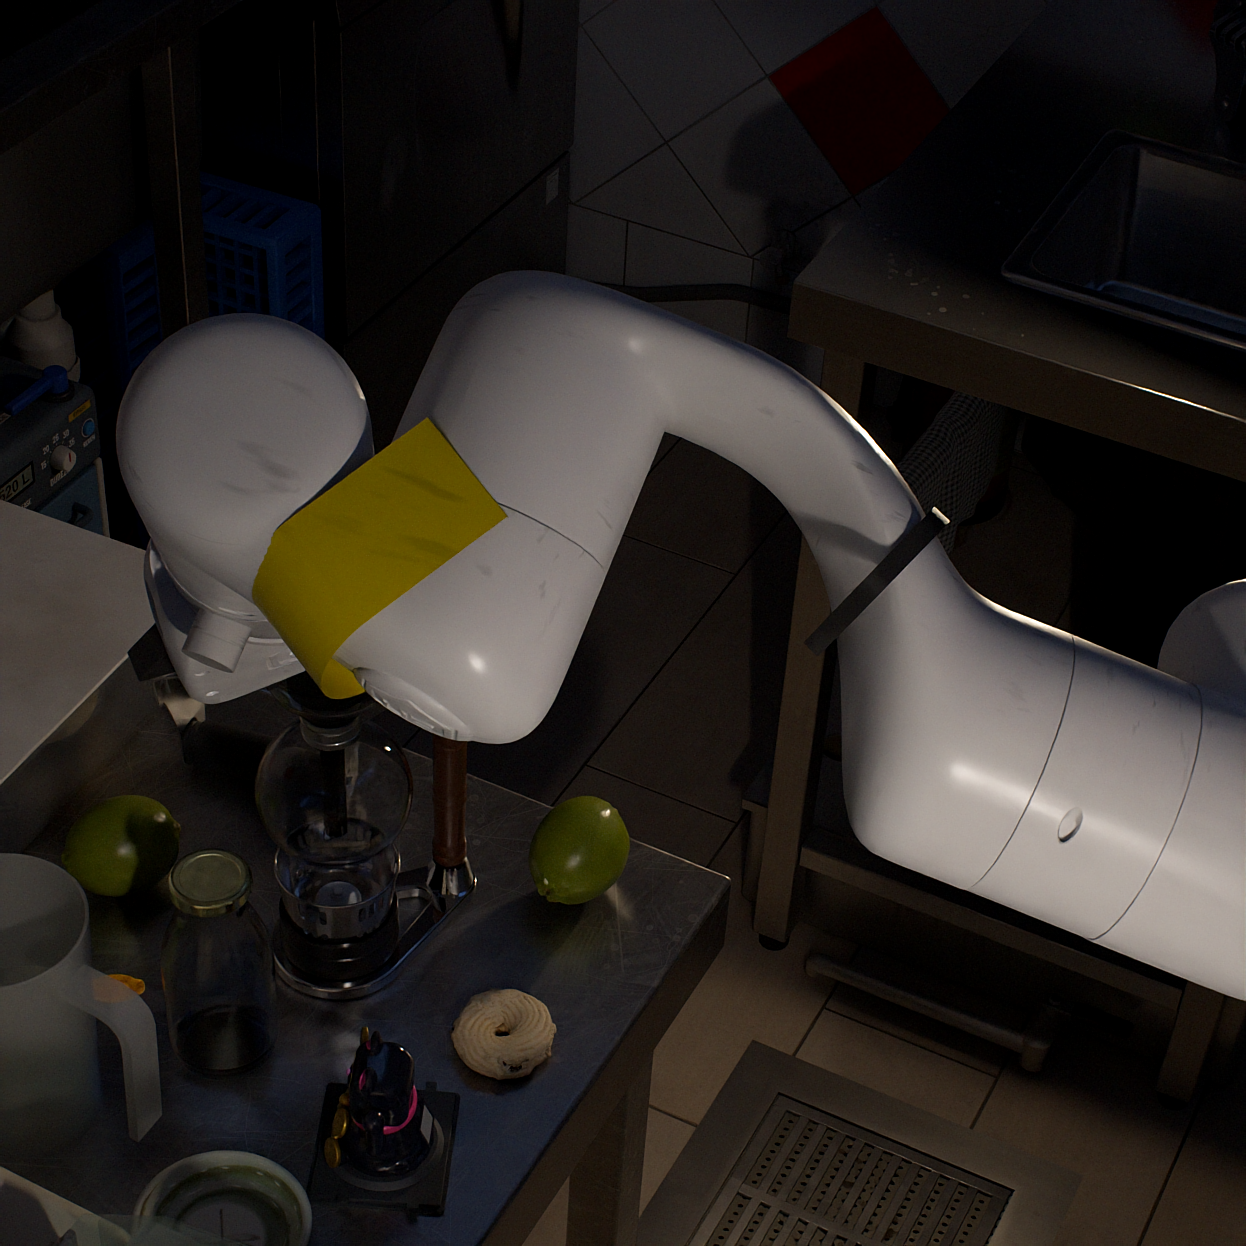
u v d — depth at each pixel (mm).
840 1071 2476
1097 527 2615
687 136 3328
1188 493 2524
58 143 2396
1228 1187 2381
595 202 3466
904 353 2060
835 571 729
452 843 1439
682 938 1456
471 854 1502
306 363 687
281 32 2740
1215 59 2466
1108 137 2303
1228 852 682
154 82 2450
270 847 1498
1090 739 683
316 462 681
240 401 682
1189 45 2489
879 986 2512
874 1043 2508
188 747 1534
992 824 685
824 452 700
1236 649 741
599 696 2915
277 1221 1266
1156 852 683
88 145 2445
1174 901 687
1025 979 2519
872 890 2479
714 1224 2311
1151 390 1968
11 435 2422
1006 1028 2471
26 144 2348
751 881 2631
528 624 681
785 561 3144
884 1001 2554
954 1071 2483
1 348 2694
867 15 3092
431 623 672
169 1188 1271
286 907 1386
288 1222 1263
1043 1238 2321
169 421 680
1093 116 2347
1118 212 2336
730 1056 2484
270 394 683
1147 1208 2356
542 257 3427
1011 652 691
